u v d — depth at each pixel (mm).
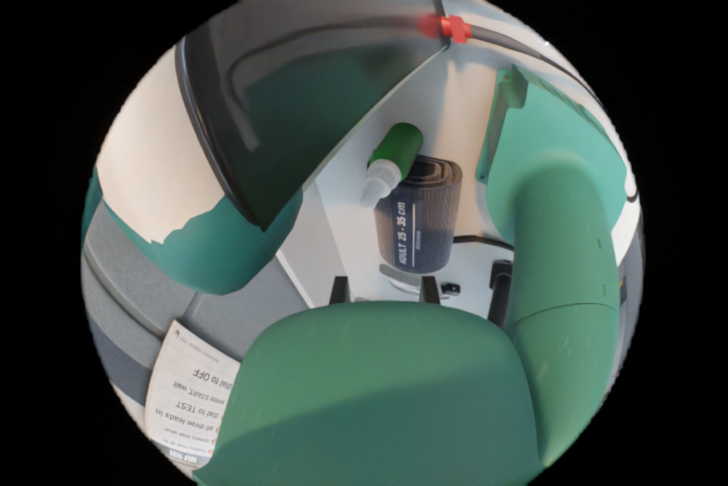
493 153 151
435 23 82
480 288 389
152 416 140
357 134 263
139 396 134
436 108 204
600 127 88
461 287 407
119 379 106
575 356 59
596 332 57
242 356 323
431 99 198
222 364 275
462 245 333
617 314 58
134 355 145
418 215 245
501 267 320
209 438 239
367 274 493
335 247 453
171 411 179
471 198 269
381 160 200
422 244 280
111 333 114
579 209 92
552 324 75
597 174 101
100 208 95
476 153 224
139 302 159
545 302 84
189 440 195
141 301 161
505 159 141
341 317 52
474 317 55
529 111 106
